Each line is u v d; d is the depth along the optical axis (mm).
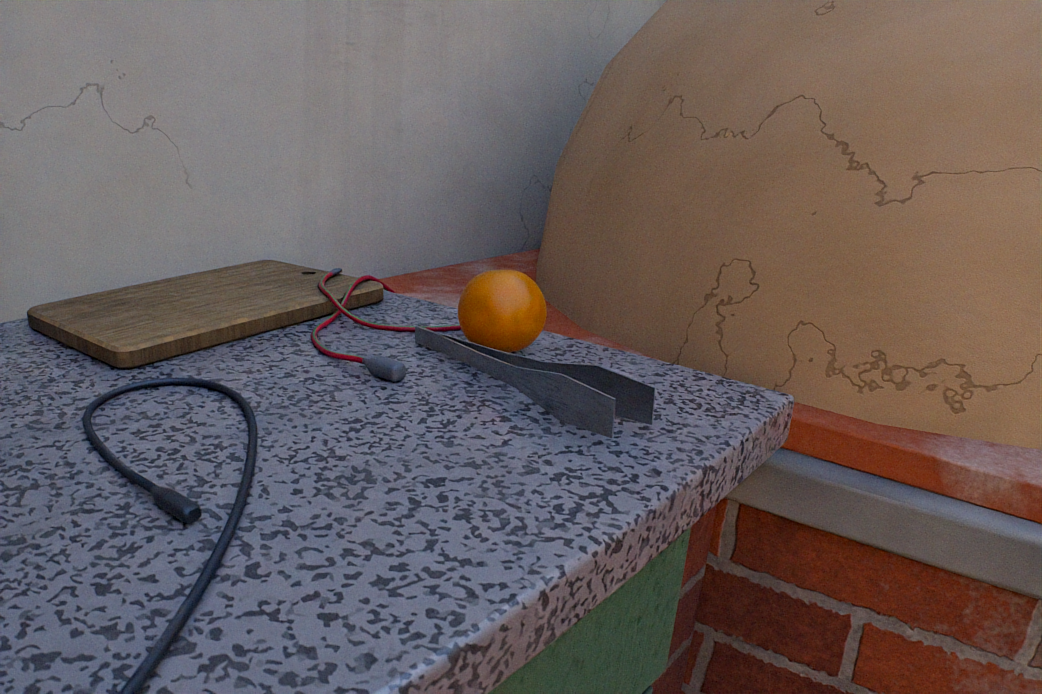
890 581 576
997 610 524
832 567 606
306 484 410
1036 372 559
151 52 722
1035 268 549
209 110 794
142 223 765
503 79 1156
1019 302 557
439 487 416
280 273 810
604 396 474
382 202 1027
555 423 508
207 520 367
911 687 579
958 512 528
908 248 582
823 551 609
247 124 836
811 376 642
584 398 489
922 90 590
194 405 504
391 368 560
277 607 306
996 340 568
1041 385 559
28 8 611
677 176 730
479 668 307
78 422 464
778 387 661
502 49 1138
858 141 616
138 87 722
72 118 676
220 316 645
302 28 858
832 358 630
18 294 675
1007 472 524
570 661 439
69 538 338
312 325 695
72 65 661
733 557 664
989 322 568
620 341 790
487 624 307
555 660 423
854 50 632
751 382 676
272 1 816
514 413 521
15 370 545
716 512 665
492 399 544
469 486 419
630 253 776
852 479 579
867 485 571
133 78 715
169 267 803
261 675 266
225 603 305
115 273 754
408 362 610
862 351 613
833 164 626
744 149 675
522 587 332
